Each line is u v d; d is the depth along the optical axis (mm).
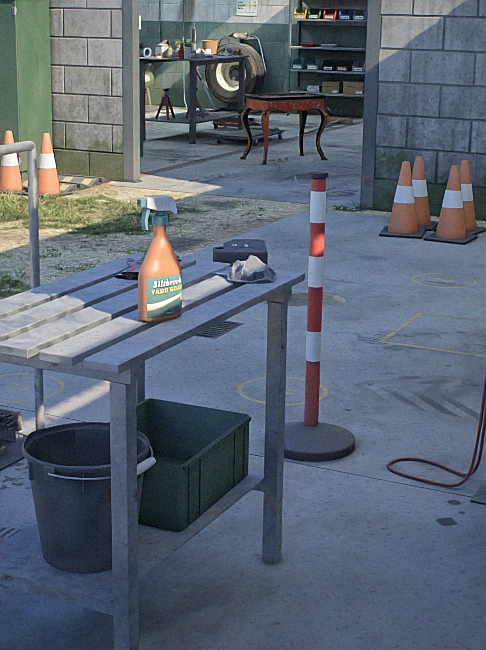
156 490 2815
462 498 3608
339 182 9741
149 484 2819
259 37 15378
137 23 9313
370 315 5671
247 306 2763
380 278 6420
